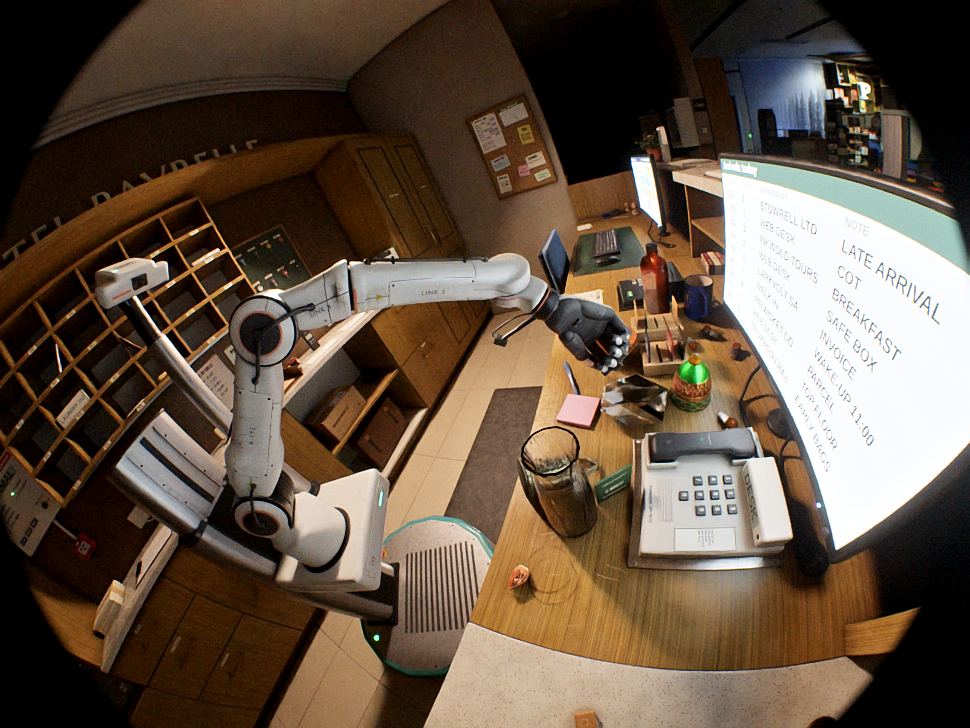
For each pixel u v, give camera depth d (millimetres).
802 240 164
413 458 1733
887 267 62
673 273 691
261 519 353
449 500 1372
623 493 385
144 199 485
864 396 101
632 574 285
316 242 1594
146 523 602
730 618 174
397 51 1336
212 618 531
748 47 1451
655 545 279
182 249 777
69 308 371
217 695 361
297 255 1462
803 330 195
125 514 524
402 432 1779
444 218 2237
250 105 991
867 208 65
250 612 677
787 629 118
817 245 142
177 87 513
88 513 364
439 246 2152
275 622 750
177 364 374
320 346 1453
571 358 705
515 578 331
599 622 253
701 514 273
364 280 344
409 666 565
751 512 230
